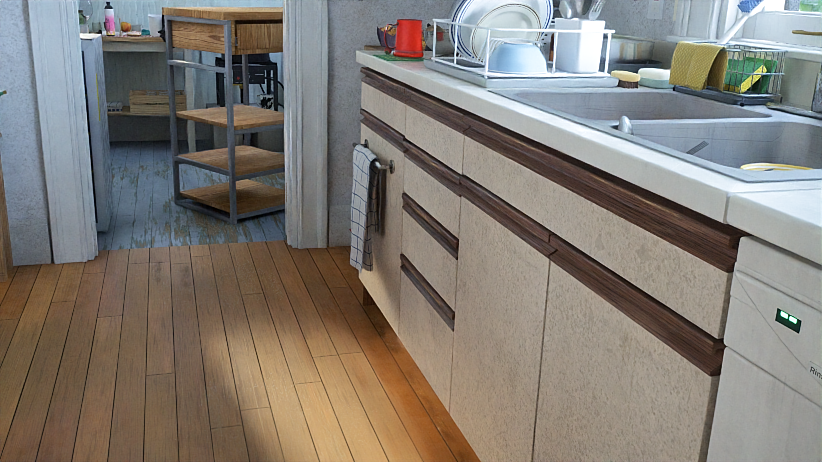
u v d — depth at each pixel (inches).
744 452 37.78
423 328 85.43
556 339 55.56
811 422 33.65
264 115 158.95
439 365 80.85
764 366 35.95
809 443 33.82
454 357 76.32
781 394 35.25
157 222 151.75
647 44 80.26
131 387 90.93
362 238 98.21
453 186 74.50
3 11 116.96
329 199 139.23
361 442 81.61
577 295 52.33
